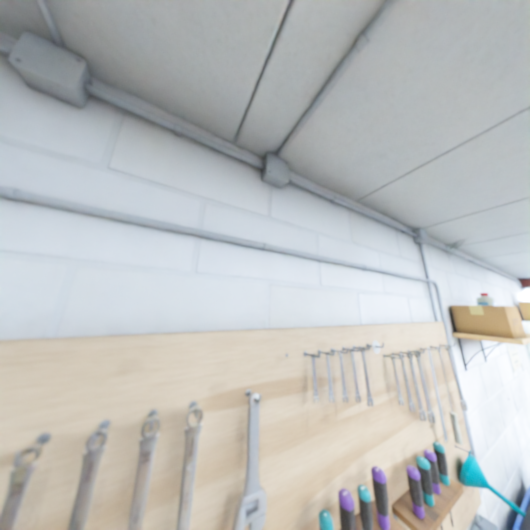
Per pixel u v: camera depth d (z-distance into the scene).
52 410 0.237
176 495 0.279
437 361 0.785
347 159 0.580
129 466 0.260
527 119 0.444
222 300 0.418
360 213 0.805
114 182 0.361
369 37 0.305
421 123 0.461
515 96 0.398
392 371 0.613
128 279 0.339
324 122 0.466
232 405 0.345
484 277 1.648
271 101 0.422
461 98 0.404
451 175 0.635
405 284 0.874
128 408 0.273
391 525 0.407
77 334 0.290
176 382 0.309
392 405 0.575
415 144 0.520
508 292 2.035
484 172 0.617
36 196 0.287
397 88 0.390
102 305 0.313
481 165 0.588
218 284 0.422
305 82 0.384
